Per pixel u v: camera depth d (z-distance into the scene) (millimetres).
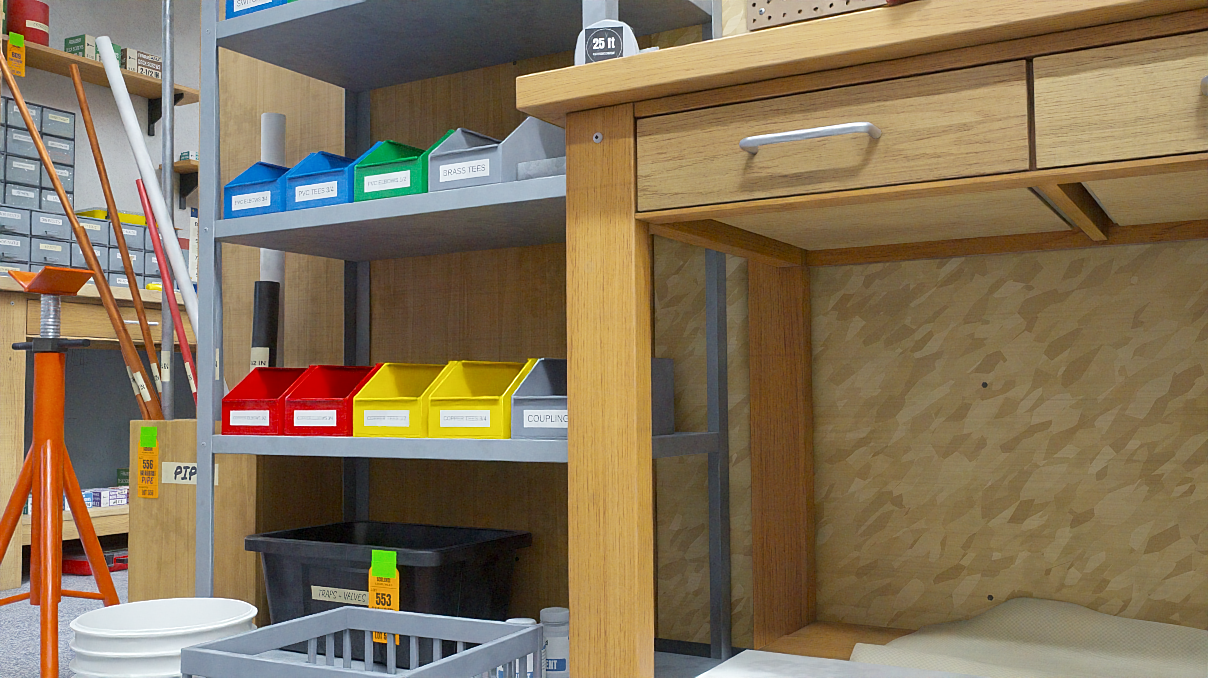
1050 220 1340
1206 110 924
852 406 1661
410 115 2131
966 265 1584
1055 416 1515
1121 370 1475
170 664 1458
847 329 1670
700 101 1166
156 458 2134
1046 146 987
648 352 1218
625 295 1201
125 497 3601
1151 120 945
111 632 1450
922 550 1599
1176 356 1442
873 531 1637
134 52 4044
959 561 1572
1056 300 1520
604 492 1204
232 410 1824
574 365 1230
